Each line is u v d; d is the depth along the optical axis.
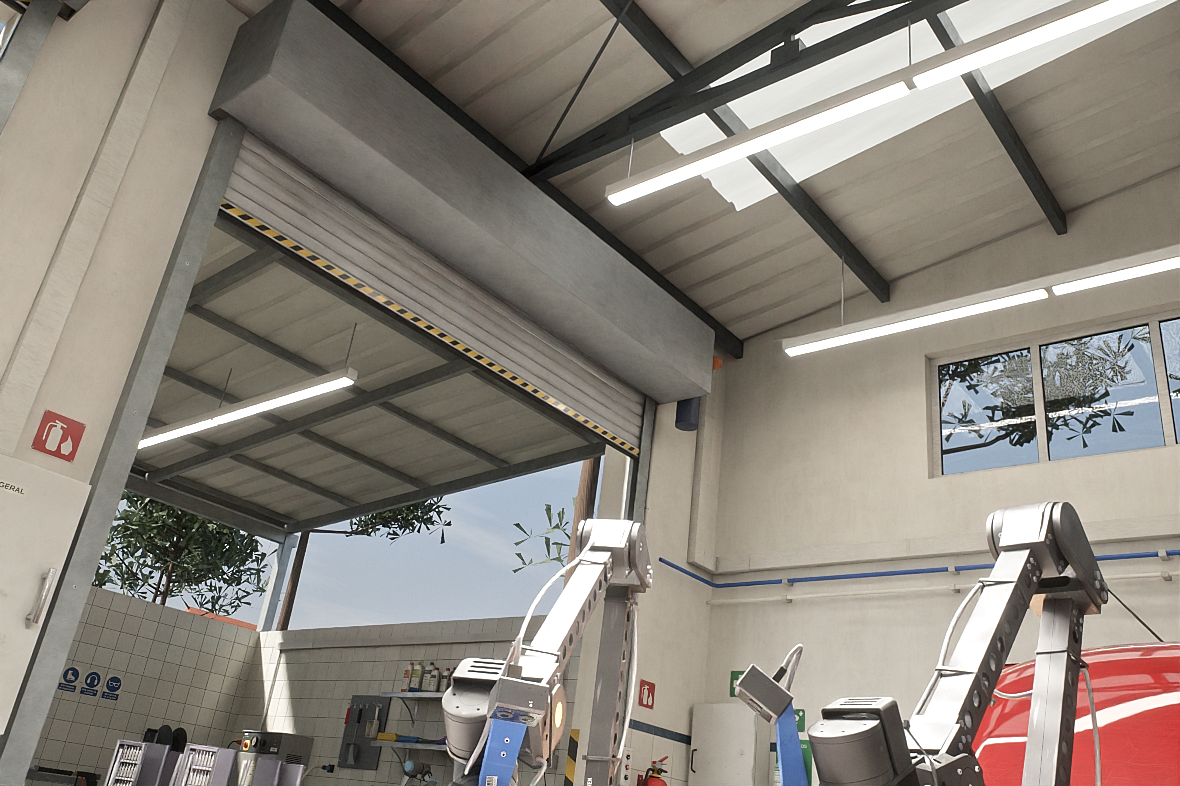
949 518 5.380
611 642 1.339
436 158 4.333
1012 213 5.672
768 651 5.754
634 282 5.359
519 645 0.821
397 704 7.598
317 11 3.956
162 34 3.823
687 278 6.228
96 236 3.468
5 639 2.923
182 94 3.911
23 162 3.380
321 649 8.493
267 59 3.782
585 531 1.311
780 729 0.784
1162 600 4.566
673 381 5.668
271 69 3.724
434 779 6.343
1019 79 4.821
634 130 4.719
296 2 3.880
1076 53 4.682
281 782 2.285
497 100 4.962
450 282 4.802
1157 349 5.118
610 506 5.717
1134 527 4.712
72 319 3.409
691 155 4.366
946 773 0.774
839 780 0.740
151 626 8.435
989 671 0.919
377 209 4.449
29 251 3.339
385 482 8.744
